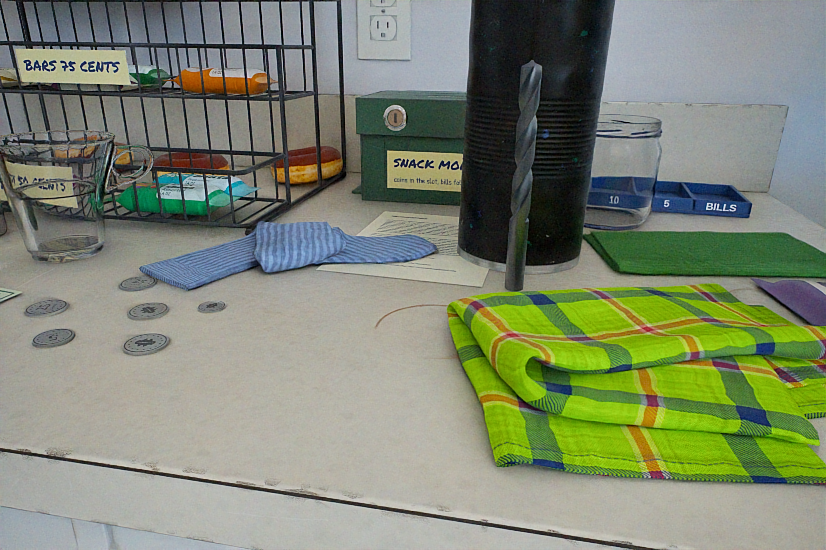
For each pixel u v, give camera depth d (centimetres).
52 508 25.6
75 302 38.5
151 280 41.7
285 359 31.7
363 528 22.5
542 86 39.1
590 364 26.9
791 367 30.5
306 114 78.0
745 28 67.0
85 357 31.7
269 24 77.3
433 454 24.4
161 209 52.6
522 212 38.7
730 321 33.5
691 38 68.4
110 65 58.3
